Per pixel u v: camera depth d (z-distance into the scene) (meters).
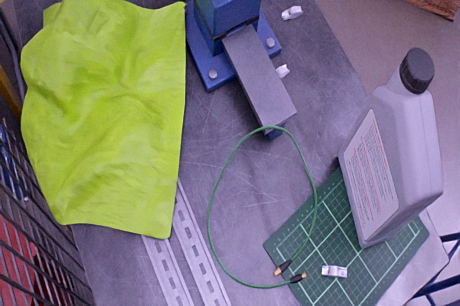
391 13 1.848
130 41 0.764
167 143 0.713
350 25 1.807
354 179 0.673
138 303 0.643
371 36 1.799
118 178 0.674
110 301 0.641
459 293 1.482
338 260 0.681
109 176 0.671
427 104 0.507
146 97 0.736
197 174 0.712
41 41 0.697
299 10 0.822
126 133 0.690
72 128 0.717
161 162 0.697
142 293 0.649
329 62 0.794
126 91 0.737
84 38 0.705
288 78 0.777
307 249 0.684
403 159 0.515
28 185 1.504
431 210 1.577
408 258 0.688
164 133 0.717
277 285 0.659
